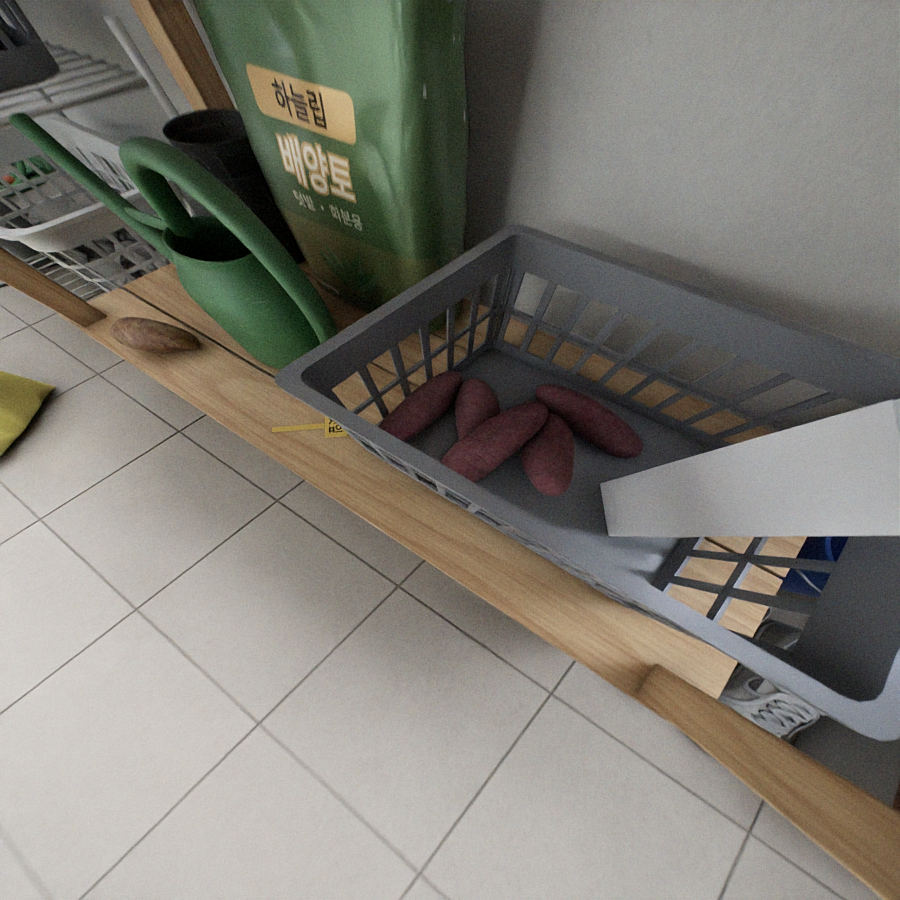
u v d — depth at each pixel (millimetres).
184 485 578
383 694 448
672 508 245
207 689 450
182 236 317
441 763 417
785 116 211
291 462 389
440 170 266
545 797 404
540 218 356
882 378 232
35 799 402
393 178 266
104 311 496
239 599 499
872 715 140
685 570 338
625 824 394
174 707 441
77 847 384
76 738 427
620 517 317
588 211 323
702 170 254
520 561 341
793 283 284
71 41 524
